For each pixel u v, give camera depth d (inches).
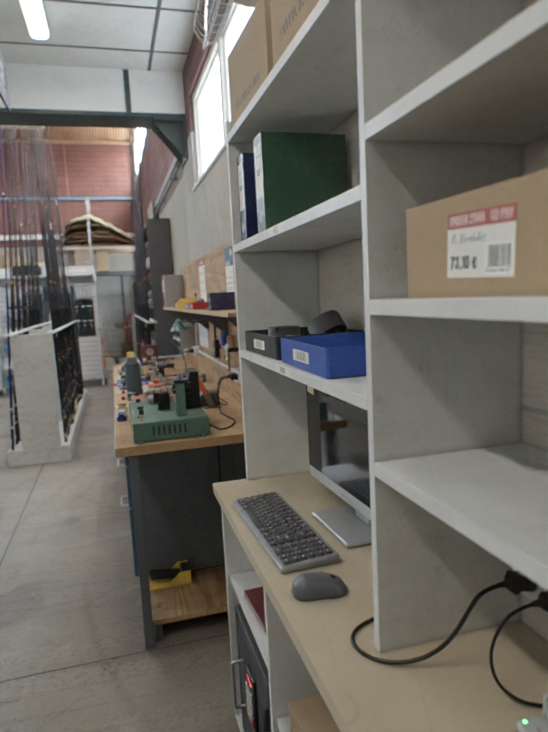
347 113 57.66
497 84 24.21
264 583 47.12
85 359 410.99
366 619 40.04
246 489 68.24
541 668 34.05
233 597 72.41
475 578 37.59
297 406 72.31
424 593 36.63
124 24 139.29
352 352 42.54
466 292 26.33
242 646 67.37
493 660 34.99
